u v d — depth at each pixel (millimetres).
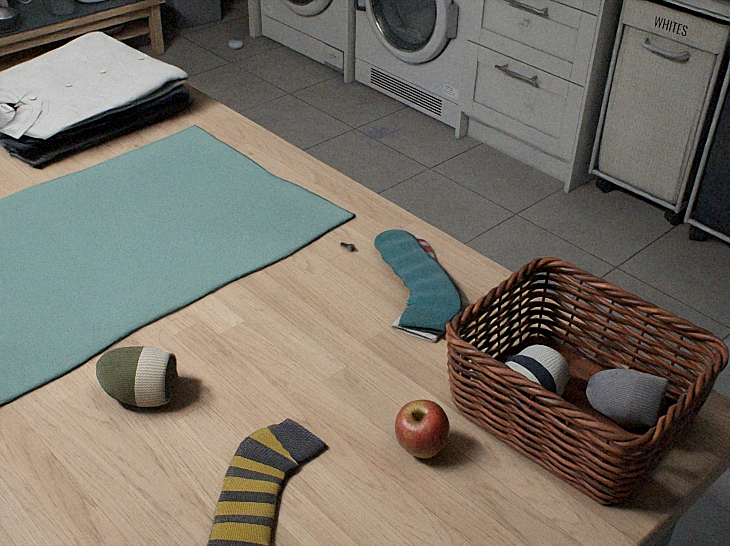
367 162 3299
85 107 1509
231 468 963
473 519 927
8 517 912
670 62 2747
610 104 2963
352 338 1148
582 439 907
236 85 3785
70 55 1670
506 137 3341
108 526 907
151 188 1416
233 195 1406
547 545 904
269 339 1142
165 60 3966
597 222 3022
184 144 1531
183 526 910
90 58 1663
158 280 1227
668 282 2764
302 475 967
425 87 3523
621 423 1010
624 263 2837
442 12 3240
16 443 991
